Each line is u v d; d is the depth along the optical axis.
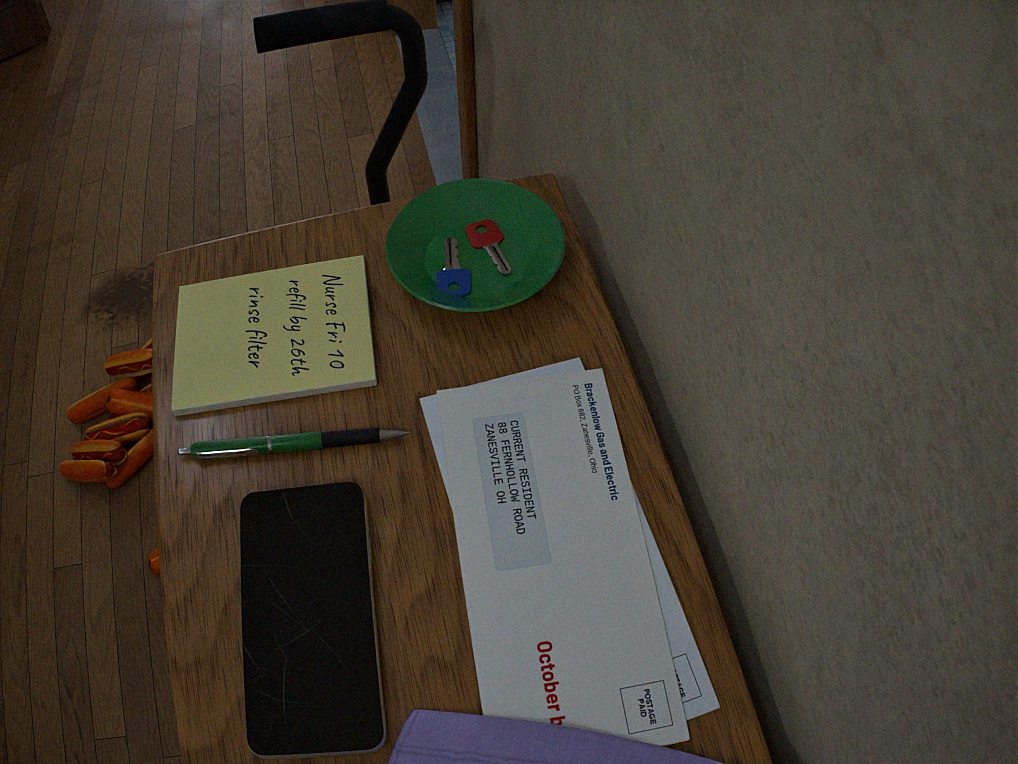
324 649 0.417
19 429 1.375
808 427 0.340
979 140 0.194
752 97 0.322
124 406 1.331
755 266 0.360
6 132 1.856
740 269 0.377
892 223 0.248
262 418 0.502
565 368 0.517
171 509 0.469
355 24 0.668
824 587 0.348
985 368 0.215
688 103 0.388
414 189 1.670
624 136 0.495
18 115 1.892
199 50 1.984
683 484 0.527
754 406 0.393
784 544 0.386
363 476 0.481
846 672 0.335
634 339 0.571
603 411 0.498
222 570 0.449
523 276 0.550
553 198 0.598
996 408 0.212
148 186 1.704
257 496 0.464
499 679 0.413
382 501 0.473
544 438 0.489
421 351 0.527
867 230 0.264
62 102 1.904
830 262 0.294
